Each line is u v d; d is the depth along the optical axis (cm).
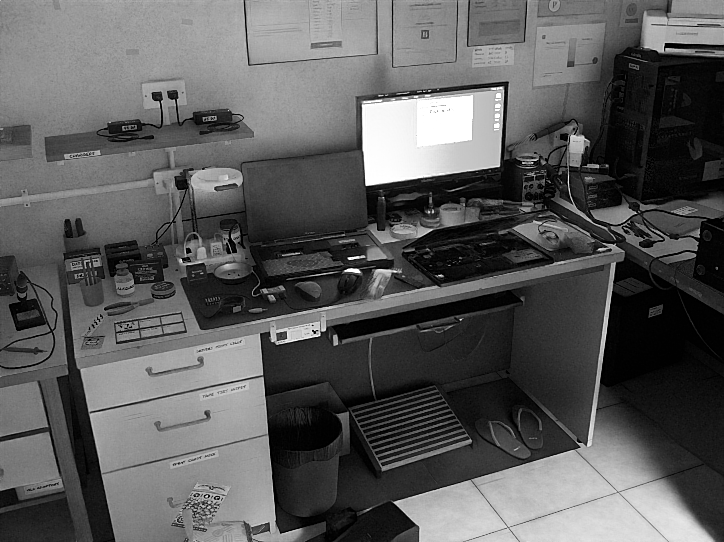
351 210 244.1
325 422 245.5
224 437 209.8
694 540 227.5
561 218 257.5
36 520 239.3
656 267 223.4
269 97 237.9
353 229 245.8
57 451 193.2
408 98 243.9
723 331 294.4
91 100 219.3
